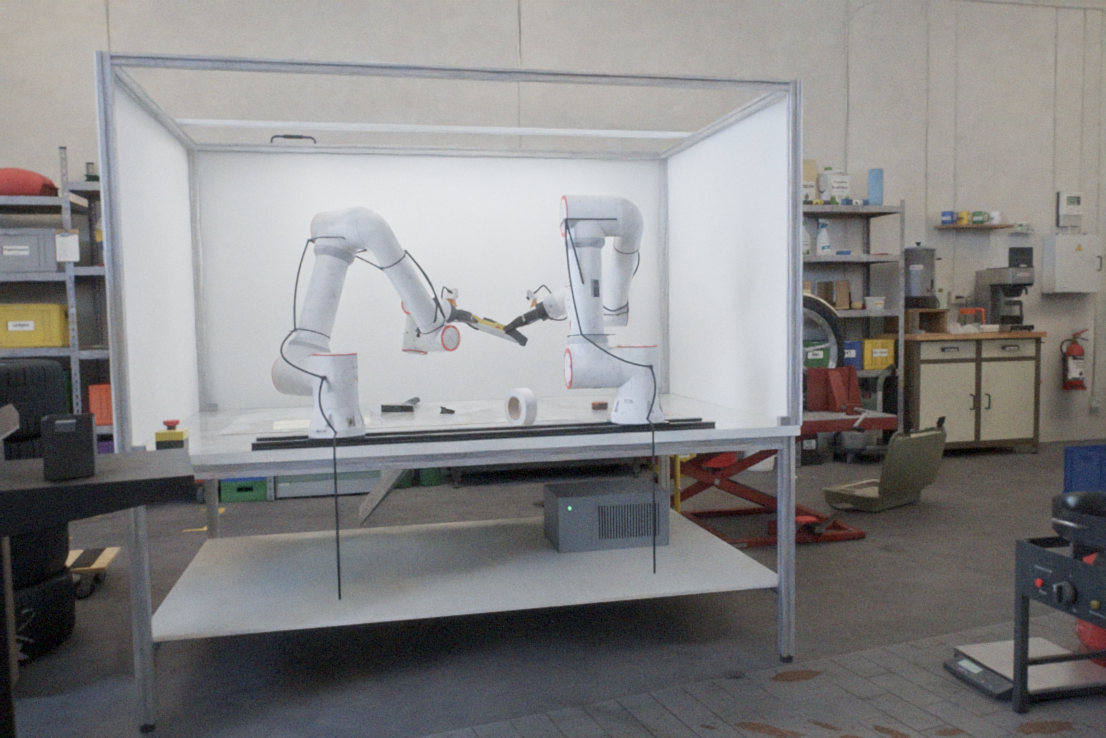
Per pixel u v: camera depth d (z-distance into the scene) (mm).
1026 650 2230
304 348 2368
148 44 5210
